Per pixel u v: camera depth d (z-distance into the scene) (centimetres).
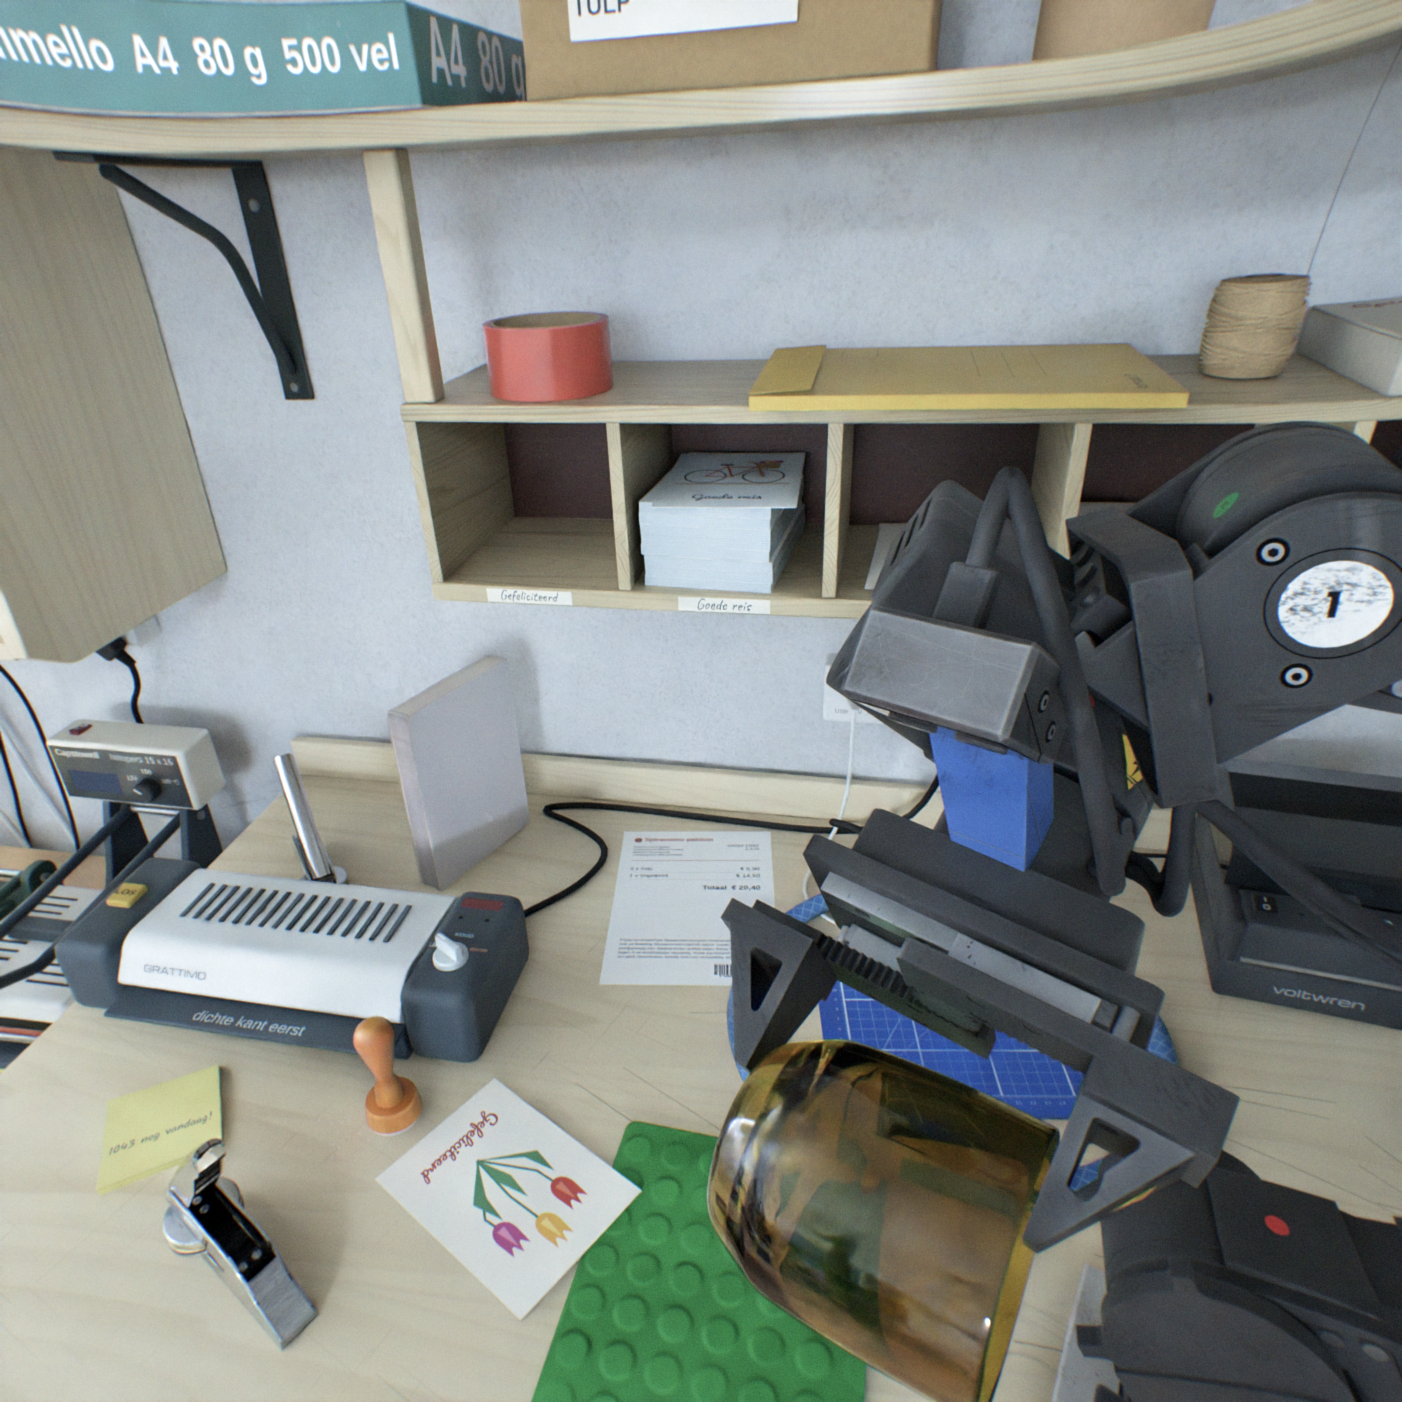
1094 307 74.2
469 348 85.9
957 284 75.4
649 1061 73.5
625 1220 62.1
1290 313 62.5
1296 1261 39.1
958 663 22.1
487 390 74.5
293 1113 70.9
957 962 27.5
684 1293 57.9
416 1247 61.6
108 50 59.6
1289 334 63.5
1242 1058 71.4
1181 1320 39.0
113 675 113.5
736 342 80.9
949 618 24.2
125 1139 68.9
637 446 73.7
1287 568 24.8
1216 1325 38.5
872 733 95.8
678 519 71.8
